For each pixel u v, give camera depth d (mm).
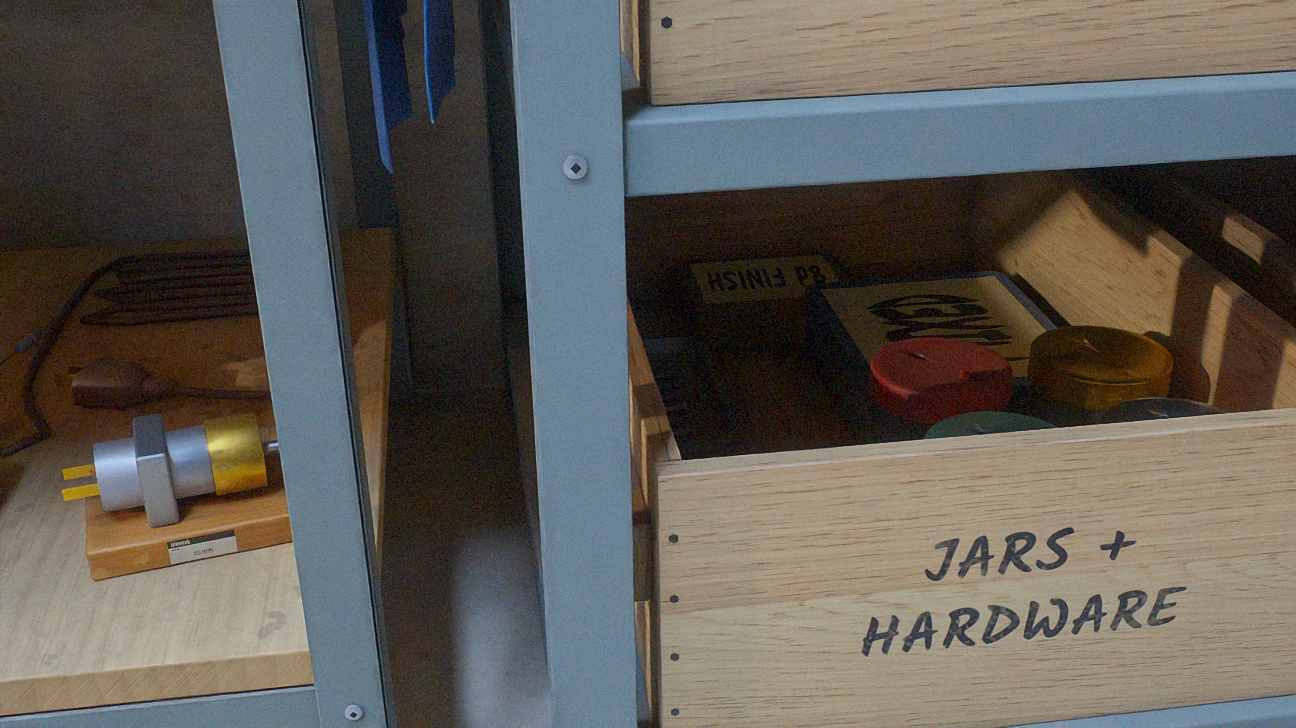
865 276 1088
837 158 508
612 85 481
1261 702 666
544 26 469
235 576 650
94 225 1047
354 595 587
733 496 577
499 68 1034
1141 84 523
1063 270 919
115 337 890
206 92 1017
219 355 864
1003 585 617
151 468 645
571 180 494
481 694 805
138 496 656
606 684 591
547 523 553
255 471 668
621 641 582
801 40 503
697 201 1042
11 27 979
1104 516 609
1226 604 640
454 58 1032
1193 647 648
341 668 602
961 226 1081
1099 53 522
